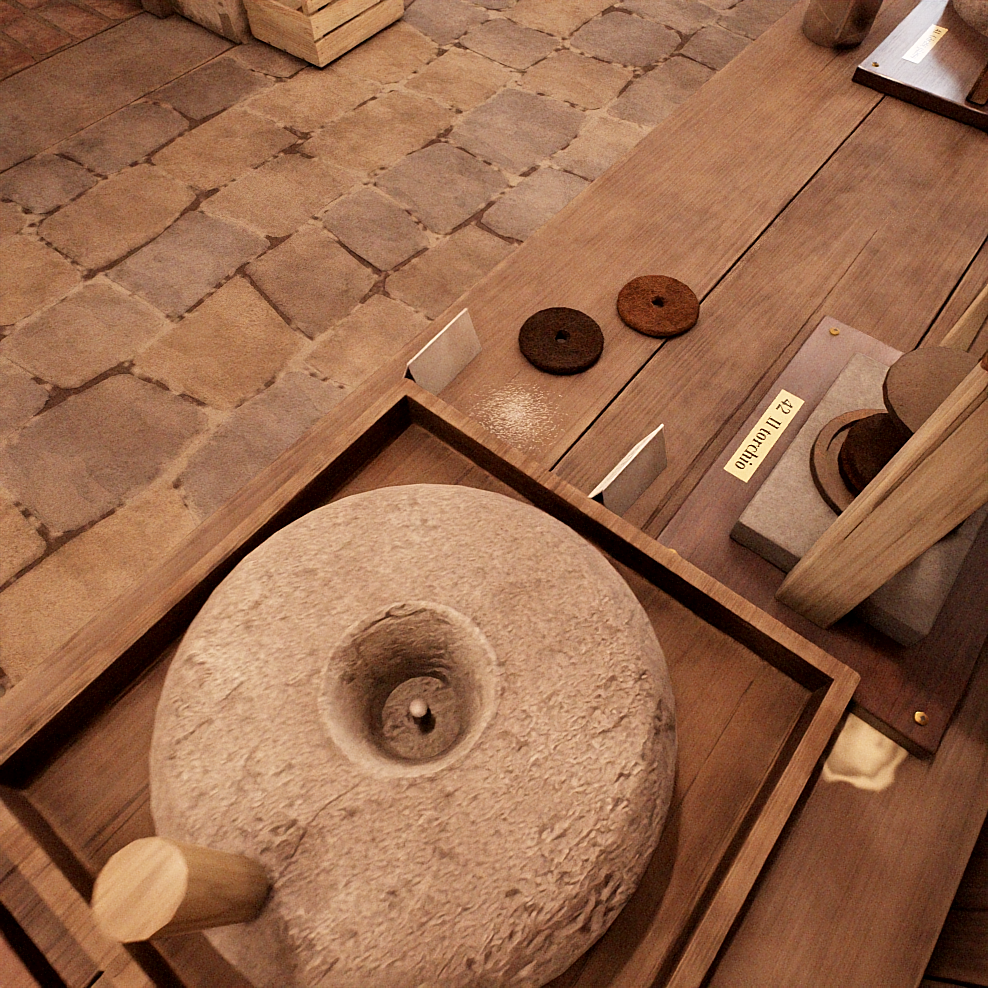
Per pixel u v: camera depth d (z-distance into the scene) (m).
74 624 1.364
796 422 0.613
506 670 0.366
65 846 0.443
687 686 0.502
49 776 0.468
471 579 0.393
